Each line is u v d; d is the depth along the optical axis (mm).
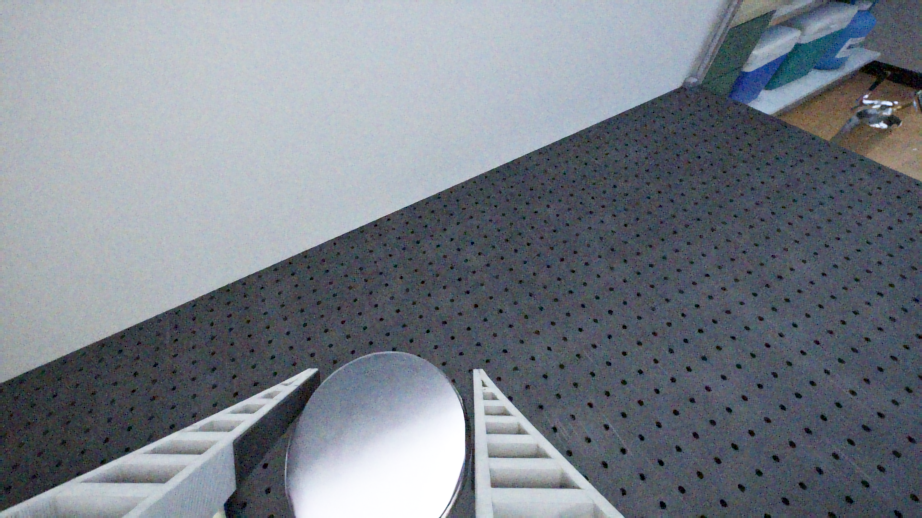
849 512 291
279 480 346
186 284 475
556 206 545
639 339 400
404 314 451
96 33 271
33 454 386
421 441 109
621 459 330
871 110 1419
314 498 99
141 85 305
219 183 399
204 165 378
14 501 358
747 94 1729
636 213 520
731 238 475
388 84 414
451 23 399
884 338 375
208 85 329
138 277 433
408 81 423
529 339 413
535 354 401
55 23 257
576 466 330
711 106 671
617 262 469
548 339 411
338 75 379
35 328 416
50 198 332
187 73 315
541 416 359
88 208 353
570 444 341
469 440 115
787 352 375
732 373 368
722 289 435
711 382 364
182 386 419
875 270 425
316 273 508
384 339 431
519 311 437
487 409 105
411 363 125
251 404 107
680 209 516
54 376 444
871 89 1311
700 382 365
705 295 426
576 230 511
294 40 337
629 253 476
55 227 351
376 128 448
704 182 547
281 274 513
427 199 584
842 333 382
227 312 480
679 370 375
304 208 481
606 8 490
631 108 694
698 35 634
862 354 367
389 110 438
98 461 375
